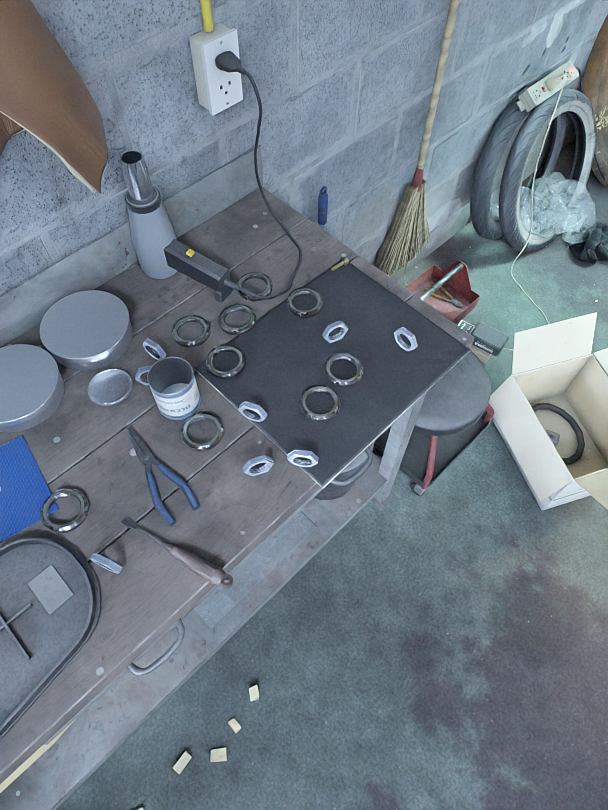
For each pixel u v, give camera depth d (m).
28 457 0.939
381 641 1.550
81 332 1.023
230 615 1.408
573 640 1.557
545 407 1.912
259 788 1.376
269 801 1.363
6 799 1.212
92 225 1.044
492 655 1.535
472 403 1.544
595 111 2.318
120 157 0.996
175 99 1.002
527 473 1.685
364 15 1.202
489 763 1.408
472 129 1.882
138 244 1.070
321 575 1.639
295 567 1.471
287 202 1.415
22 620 0.806
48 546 0.860
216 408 0.994
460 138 1.862
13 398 0.950
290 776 1.389
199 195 1.174
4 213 0.908
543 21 1.774
